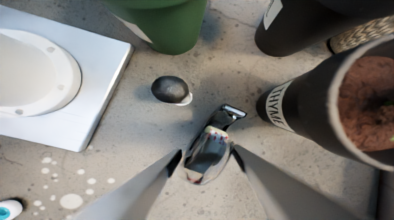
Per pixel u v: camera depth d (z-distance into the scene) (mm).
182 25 87
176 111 142
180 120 142
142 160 140
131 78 137
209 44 143
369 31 114
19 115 112
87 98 125
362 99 65
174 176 143
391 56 69
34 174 132
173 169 76
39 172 132
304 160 155
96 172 137
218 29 143
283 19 96
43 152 132
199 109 144
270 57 149
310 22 85
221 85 145
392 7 64
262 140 150
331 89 53
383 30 107
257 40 140
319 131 61
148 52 138
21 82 93
